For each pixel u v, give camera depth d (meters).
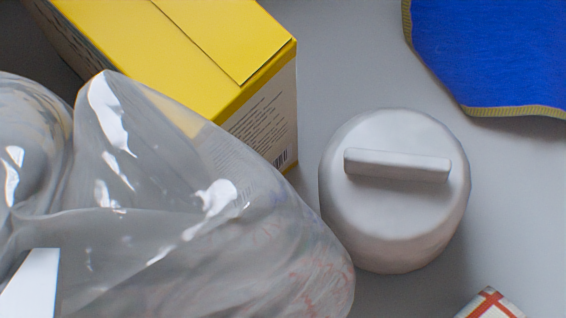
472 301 0.411
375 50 0.452
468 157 0.438
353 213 0.372
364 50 0.452
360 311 0.422
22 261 0.170
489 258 0.426
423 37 0.442
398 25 0.454
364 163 0.358
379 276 0.425
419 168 0.356
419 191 0.371
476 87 0.432
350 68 0.450
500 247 0.428
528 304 0.421
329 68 0.450
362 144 0.378
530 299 0.422
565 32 0.433
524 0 0.435
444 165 0.355
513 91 0.428
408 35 0.447
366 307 0.422
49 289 0.157
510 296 0.422
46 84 0.451
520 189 0.434
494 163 0.437
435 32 0.439
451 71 0.436
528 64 0.427
